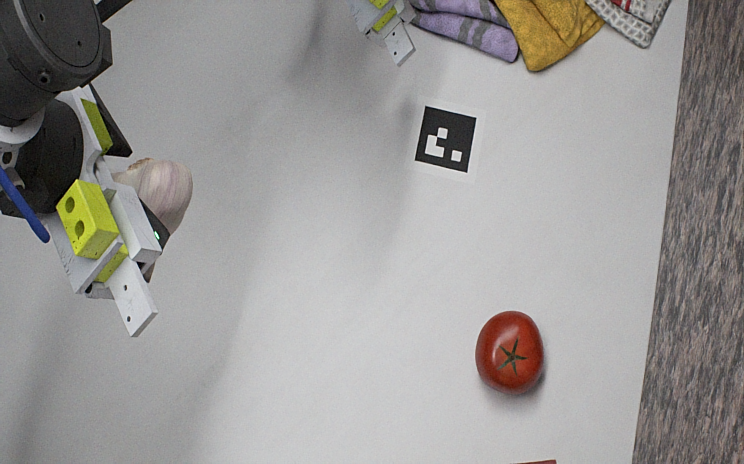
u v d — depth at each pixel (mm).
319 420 864
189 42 1023
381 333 894
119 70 1012
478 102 986
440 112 982
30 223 451
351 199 947
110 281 540
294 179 957
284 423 864
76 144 526
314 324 899
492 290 908
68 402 875
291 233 935
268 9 1037
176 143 976
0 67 408
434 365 882
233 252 929
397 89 994
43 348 895
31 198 495
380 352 887
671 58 1003
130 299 532
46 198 503
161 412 870
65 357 891
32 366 888
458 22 998
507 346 829
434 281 913
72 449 857
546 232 929
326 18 1030
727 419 550
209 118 986
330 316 902
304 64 1009
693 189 806
